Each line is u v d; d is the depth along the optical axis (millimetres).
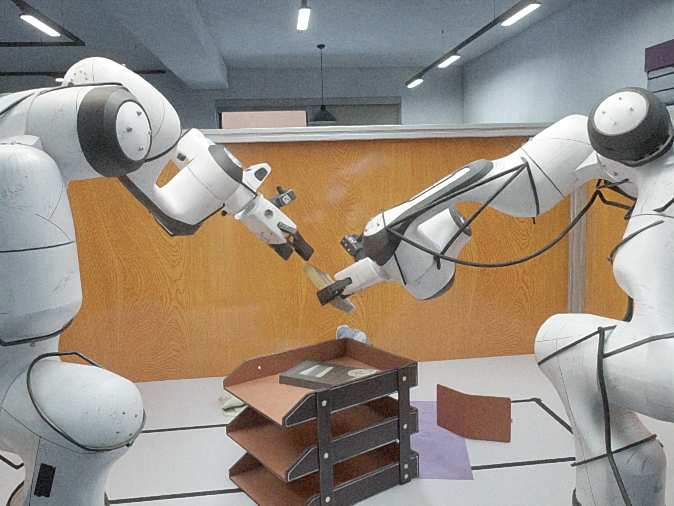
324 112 6711
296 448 1164
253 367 1264
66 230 652
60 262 642
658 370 688
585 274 1968
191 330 1866
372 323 1939
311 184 1855
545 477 1224
